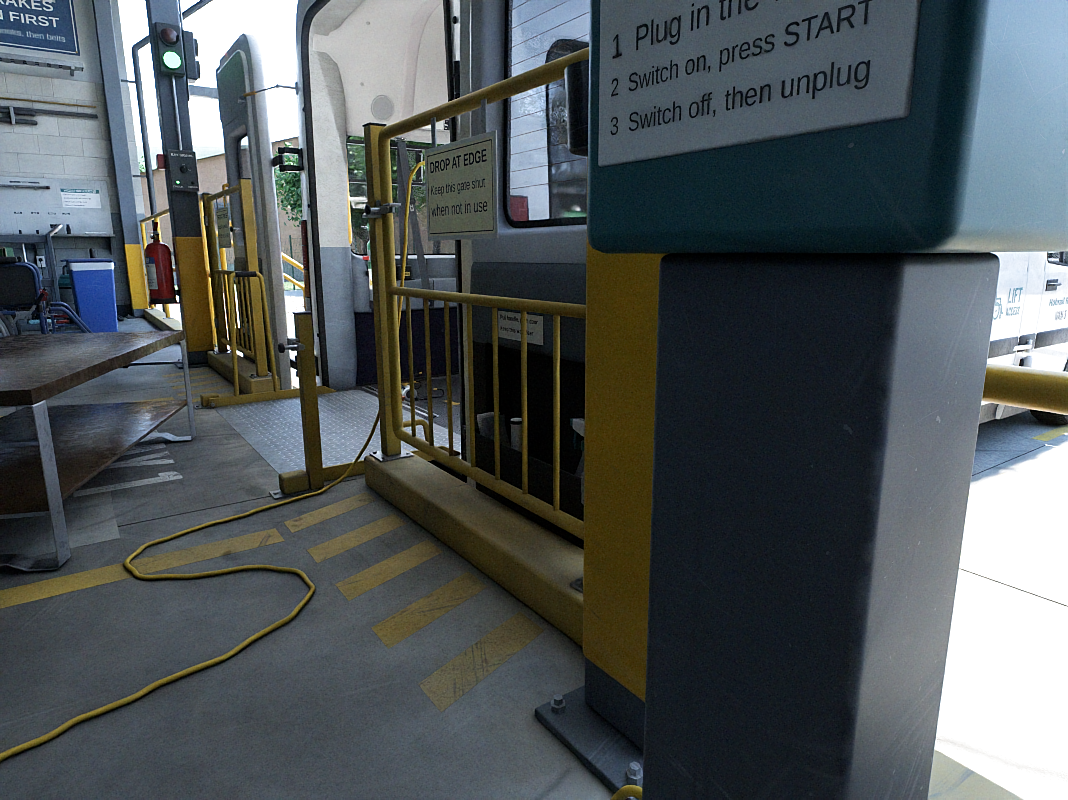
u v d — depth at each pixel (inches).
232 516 74.74
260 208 145.99
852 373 15.01
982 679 87.66
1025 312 173.63
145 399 136.90
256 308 135.72
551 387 67.43
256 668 48.09
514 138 81.70
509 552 57.68
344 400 133.97
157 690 45.74
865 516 15.21
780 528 17.11
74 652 50.15
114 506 79.07
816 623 16.58
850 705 16.18
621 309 35.36
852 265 14.72
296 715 43.19
